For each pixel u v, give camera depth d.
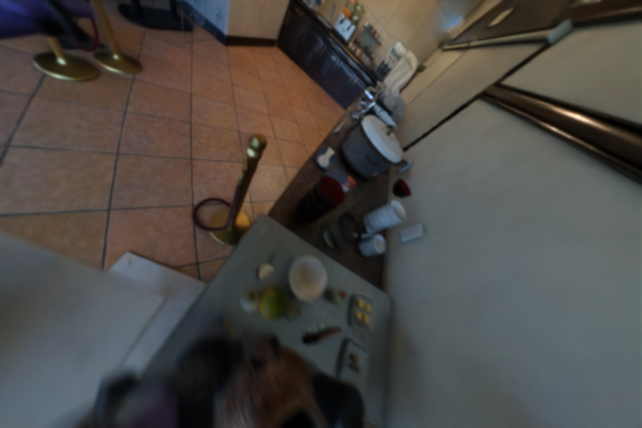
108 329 0.227
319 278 0.487
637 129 0.335
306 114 2.619
